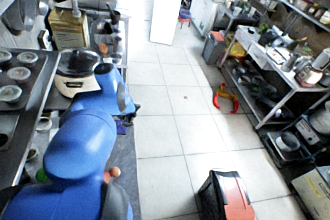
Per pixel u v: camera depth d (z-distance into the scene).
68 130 0.300
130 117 0.880
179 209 1.685
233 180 1.461
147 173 1.851
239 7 3.499
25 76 0.617
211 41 3.228
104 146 0.319
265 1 3.049
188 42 3.954
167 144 2.129
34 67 0.692
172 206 1.691
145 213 1.608
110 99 0.570
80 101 0.560
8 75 0.603
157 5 3.135
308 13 2.285
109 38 1.900
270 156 2.318
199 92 2.889
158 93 2.681
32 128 0.530
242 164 2.153
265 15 3.182
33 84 0.613
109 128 0.363
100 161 0.300
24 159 0.478
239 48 3.356
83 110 0.382
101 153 0.305
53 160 0.267
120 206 0.274
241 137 2.434
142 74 2.900
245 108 2.855
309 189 1.841
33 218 0.236
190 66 3.338
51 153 0.269
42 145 0.970
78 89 1.102
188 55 3.586
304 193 1.891
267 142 2.374
